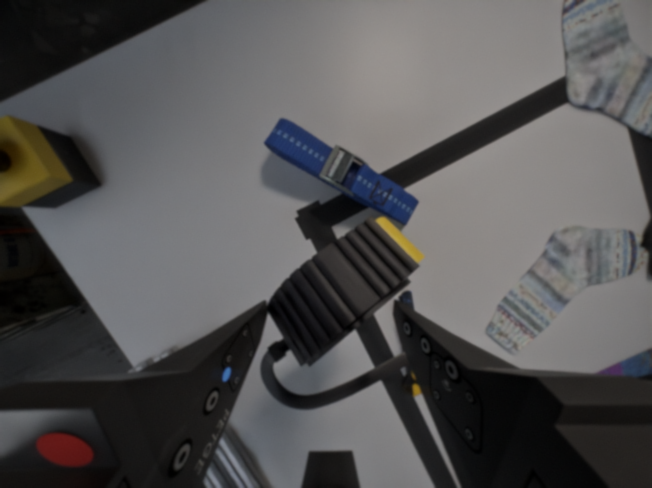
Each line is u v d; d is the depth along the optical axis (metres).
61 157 0.242
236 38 0.264
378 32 0.272
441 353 0.078
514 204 0.308
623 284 0.333
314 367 0.320
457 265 0.314
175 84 0.266
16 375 1.001
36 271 0.790
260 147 0.280
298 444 0.333
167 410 0.057
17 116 0.260
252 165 0.282
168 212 0.282
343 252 0.104
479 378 0.061
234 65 0.267
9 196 0.222
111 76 0.261
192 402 0.066
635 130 0.306
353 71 0.276
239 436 0.325
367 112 0.282
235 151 0.279
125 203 0.278
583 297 0.332
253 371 0.315
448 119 0.289
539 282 0.319
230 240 0.291
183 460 0.063
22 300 0.631
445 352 0.076
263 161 0.282
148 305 0.295
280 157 0.277
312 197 0.291
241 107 0.273
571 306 0.332
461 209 0.305
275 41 0.267
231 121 0.274
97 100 0.263
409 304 0.304
